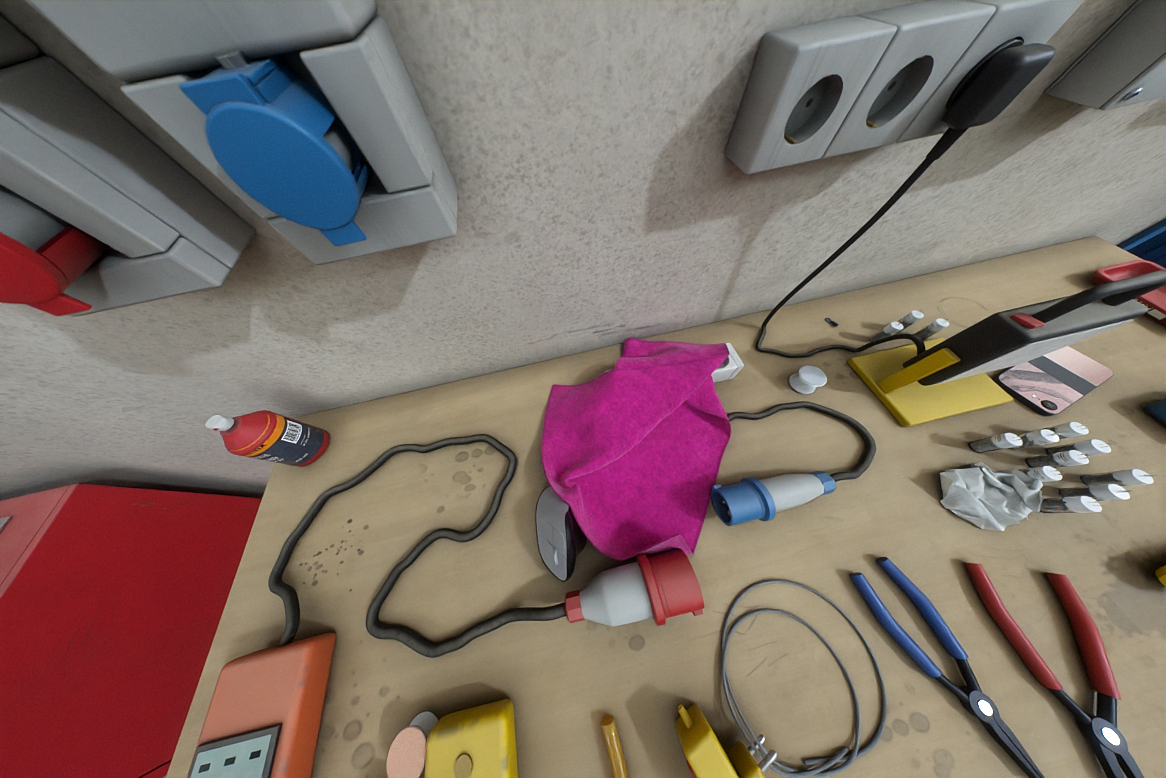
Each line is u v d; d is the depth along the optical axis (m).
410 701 0.284
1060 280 0.469
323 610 0.330
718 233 0.329
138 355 0.305
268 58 0.120
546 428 0.408
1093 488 0.299
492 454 0.406
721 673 0.274
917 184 0.329
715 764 0.219
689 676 0.275
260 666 0.277
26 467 0.433
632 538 0.336
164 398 0.368
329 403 0.457
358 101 0.133
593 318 0.414
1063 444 0.347
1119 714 0.241
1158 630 0.263
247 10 0.107
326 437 0.435
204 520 0.574
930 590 0.291
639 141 0.231
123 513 0.478
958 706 0.251
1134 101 0.241
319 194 0.137
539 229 0.278
